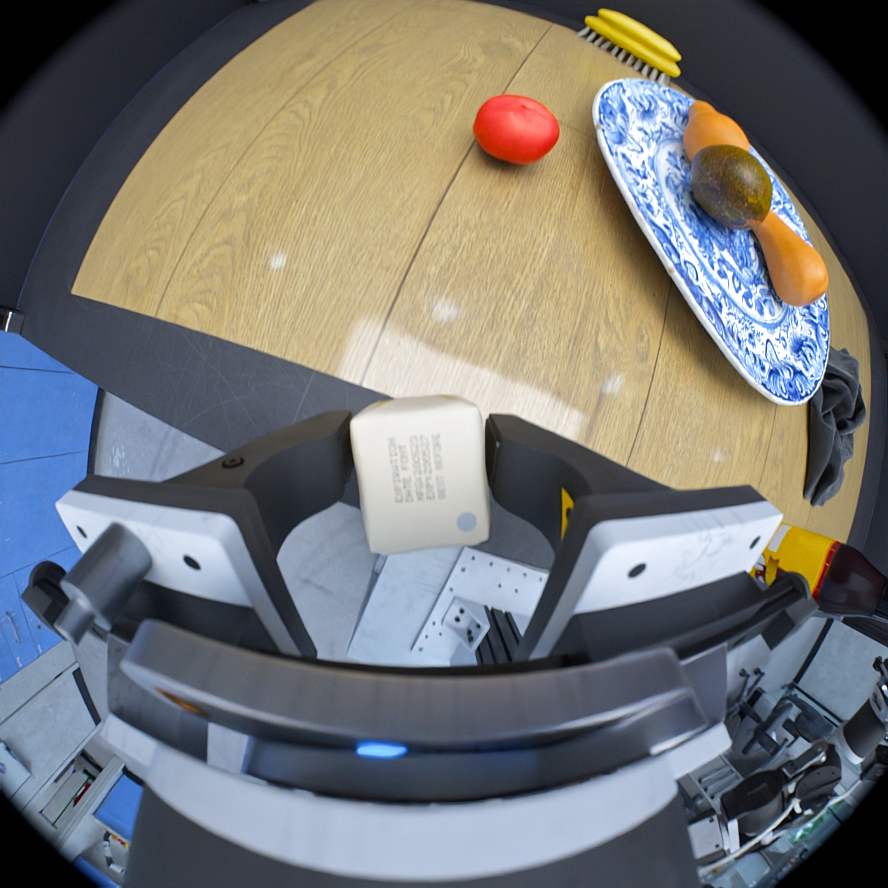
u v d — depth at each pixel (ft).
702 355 0.619
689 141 0.430
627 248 0.587
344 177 0.543
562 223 0.576
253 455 0.226
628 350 0.608
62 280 0.493
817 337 0.528
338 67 0.487
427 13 0.452
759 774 0.289
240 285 0.555
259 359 0.576
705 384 0.626
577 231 0.579
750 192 0.326
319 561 3.321
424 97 0.522
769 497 0.674
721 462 0.647
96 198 0.468
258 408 0.585
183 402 0.573
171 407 0.572
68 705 2.454
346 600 3.377
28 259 0.421
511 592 1.781
